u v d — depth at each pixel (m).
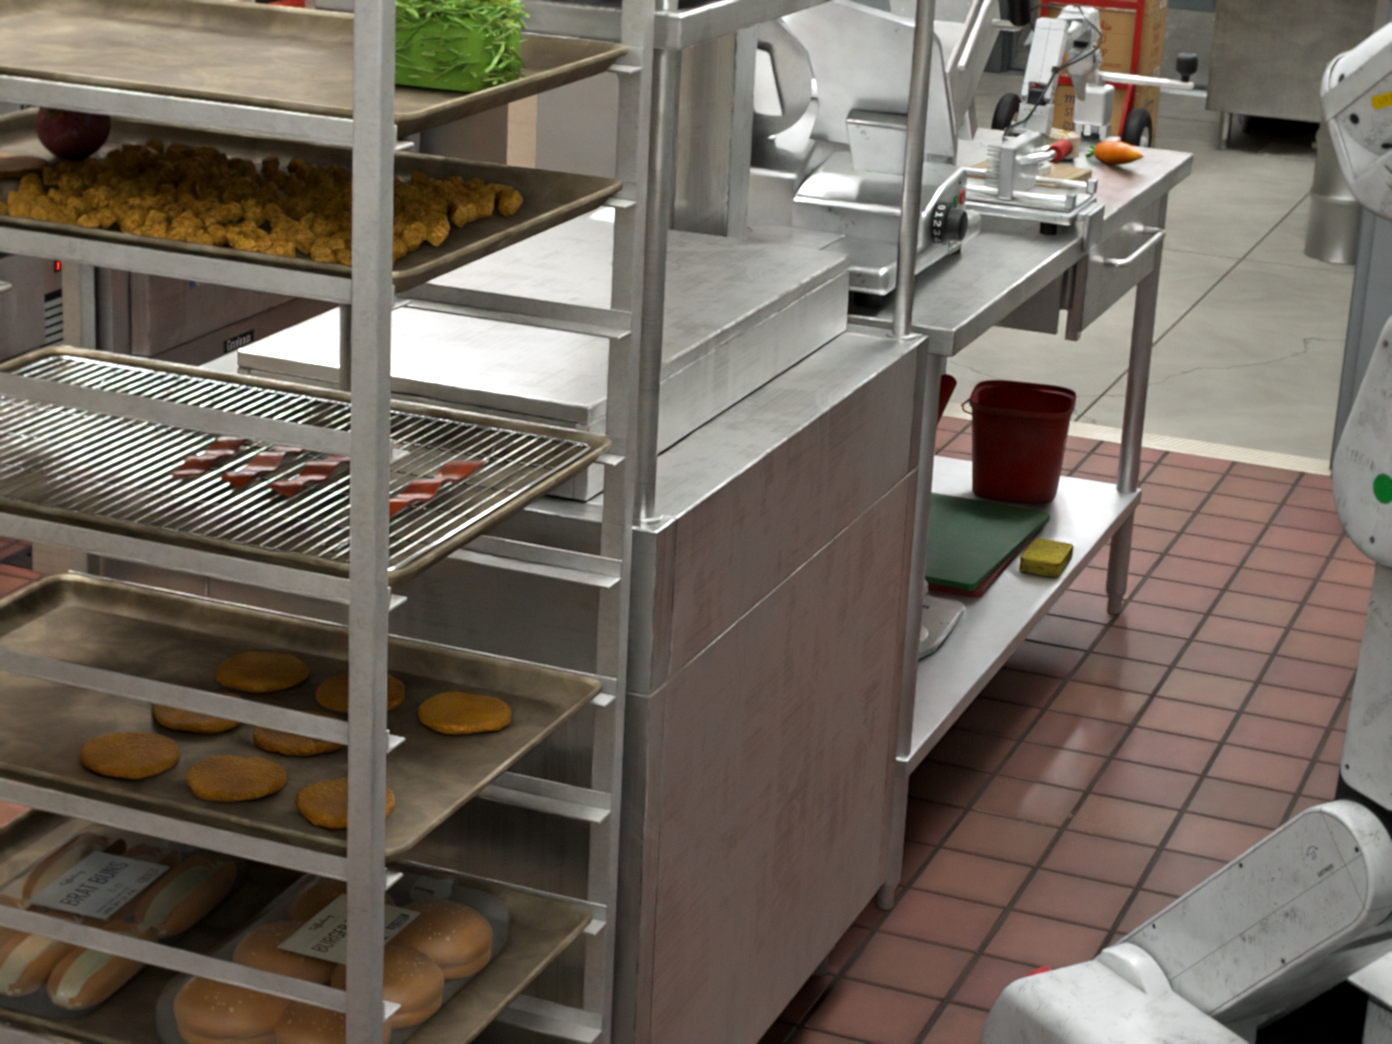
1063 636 5.132
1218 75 9.961
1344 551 5.696
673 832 2.936
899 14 4.021
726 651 3.002
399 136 2.168
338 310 3.107
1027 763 4.550
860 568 3.435
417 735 2.649
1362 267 6.028
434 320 3.085
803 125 4.016
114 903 2.733
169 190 2.474
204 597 2.925
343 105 2.304
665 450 3.010
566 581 2.800
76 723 2.636
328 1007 2.389
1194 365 7.088
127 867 2.811
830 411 3.211
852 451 3.320
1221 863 4.216
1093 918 4.014
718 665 2.985
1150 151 5.006
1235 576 5.516
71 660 2.789
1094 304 4.496
